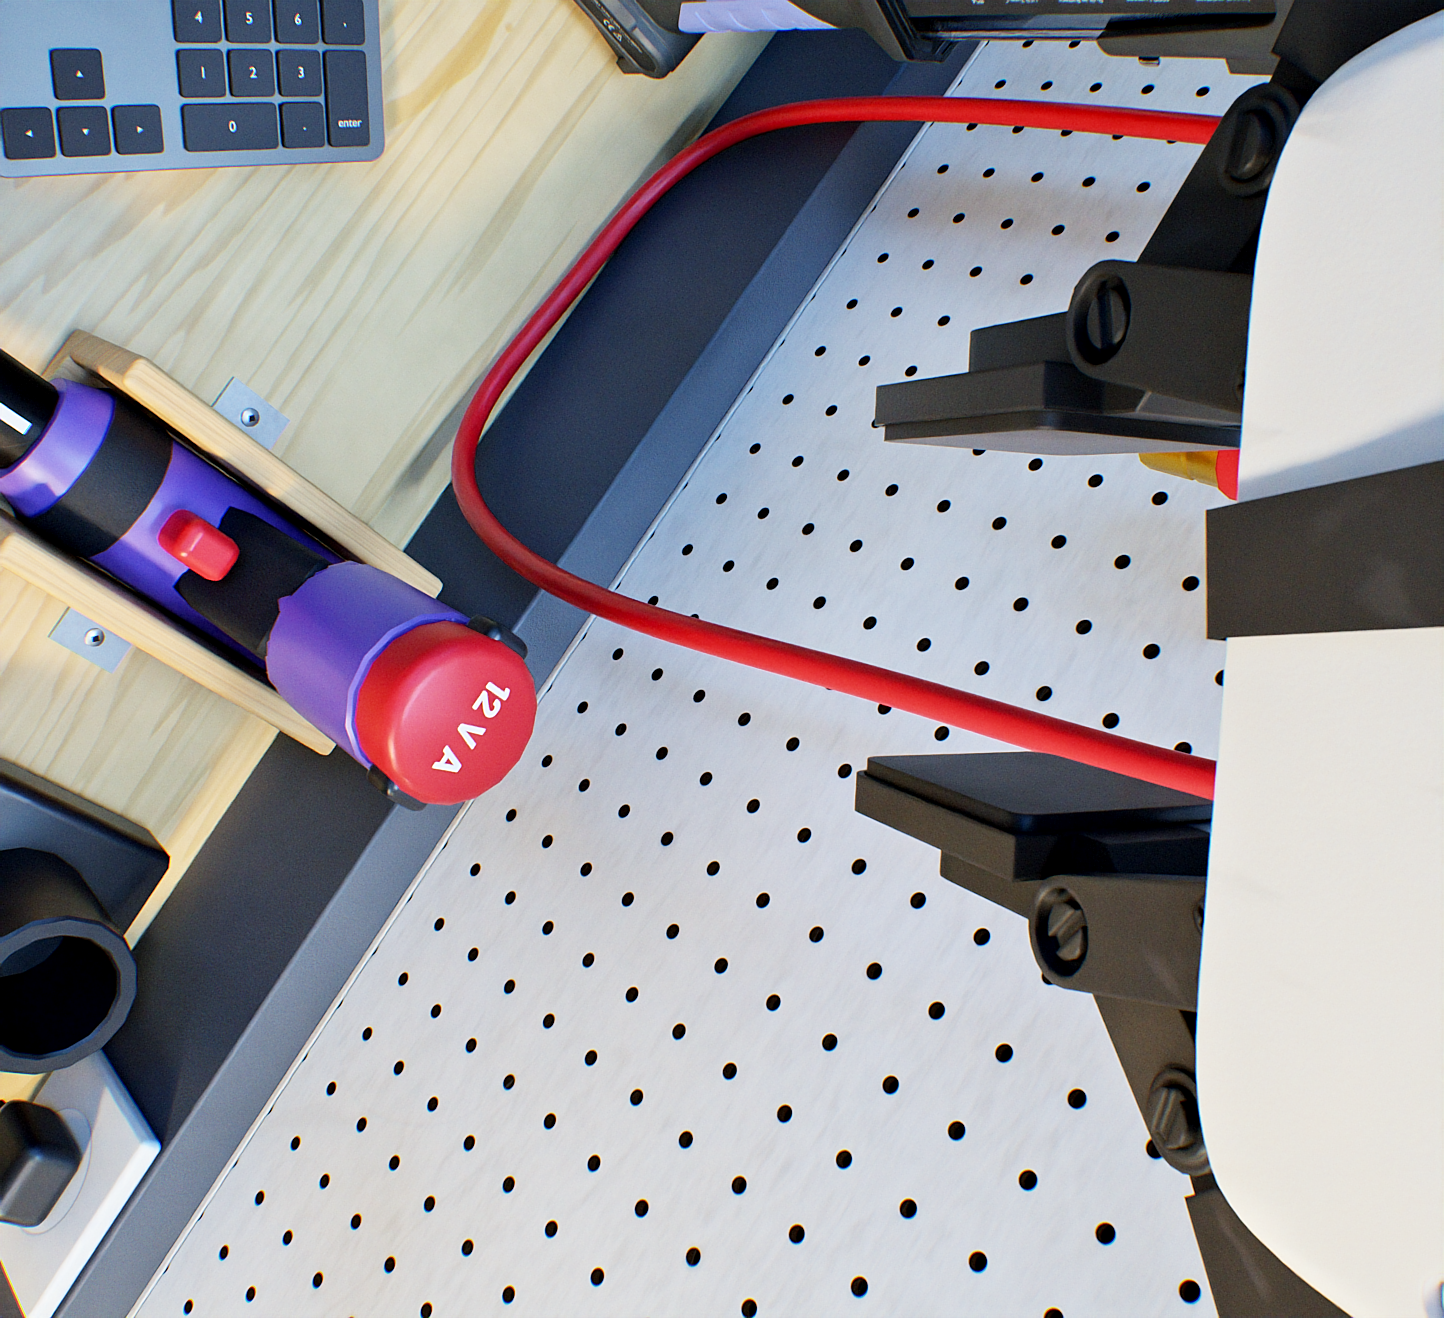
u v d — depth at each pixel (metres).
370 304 0.554
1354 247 0.095
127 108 0.457
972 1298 0.342
